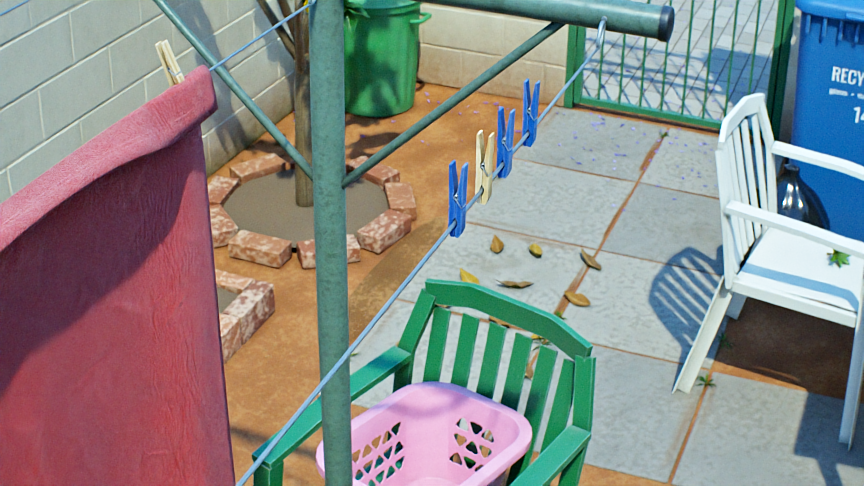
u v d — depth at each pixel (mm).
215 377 1618
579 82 5614
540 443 3568
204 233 1522
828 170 4398
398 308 4196
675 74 6101
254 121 5297
